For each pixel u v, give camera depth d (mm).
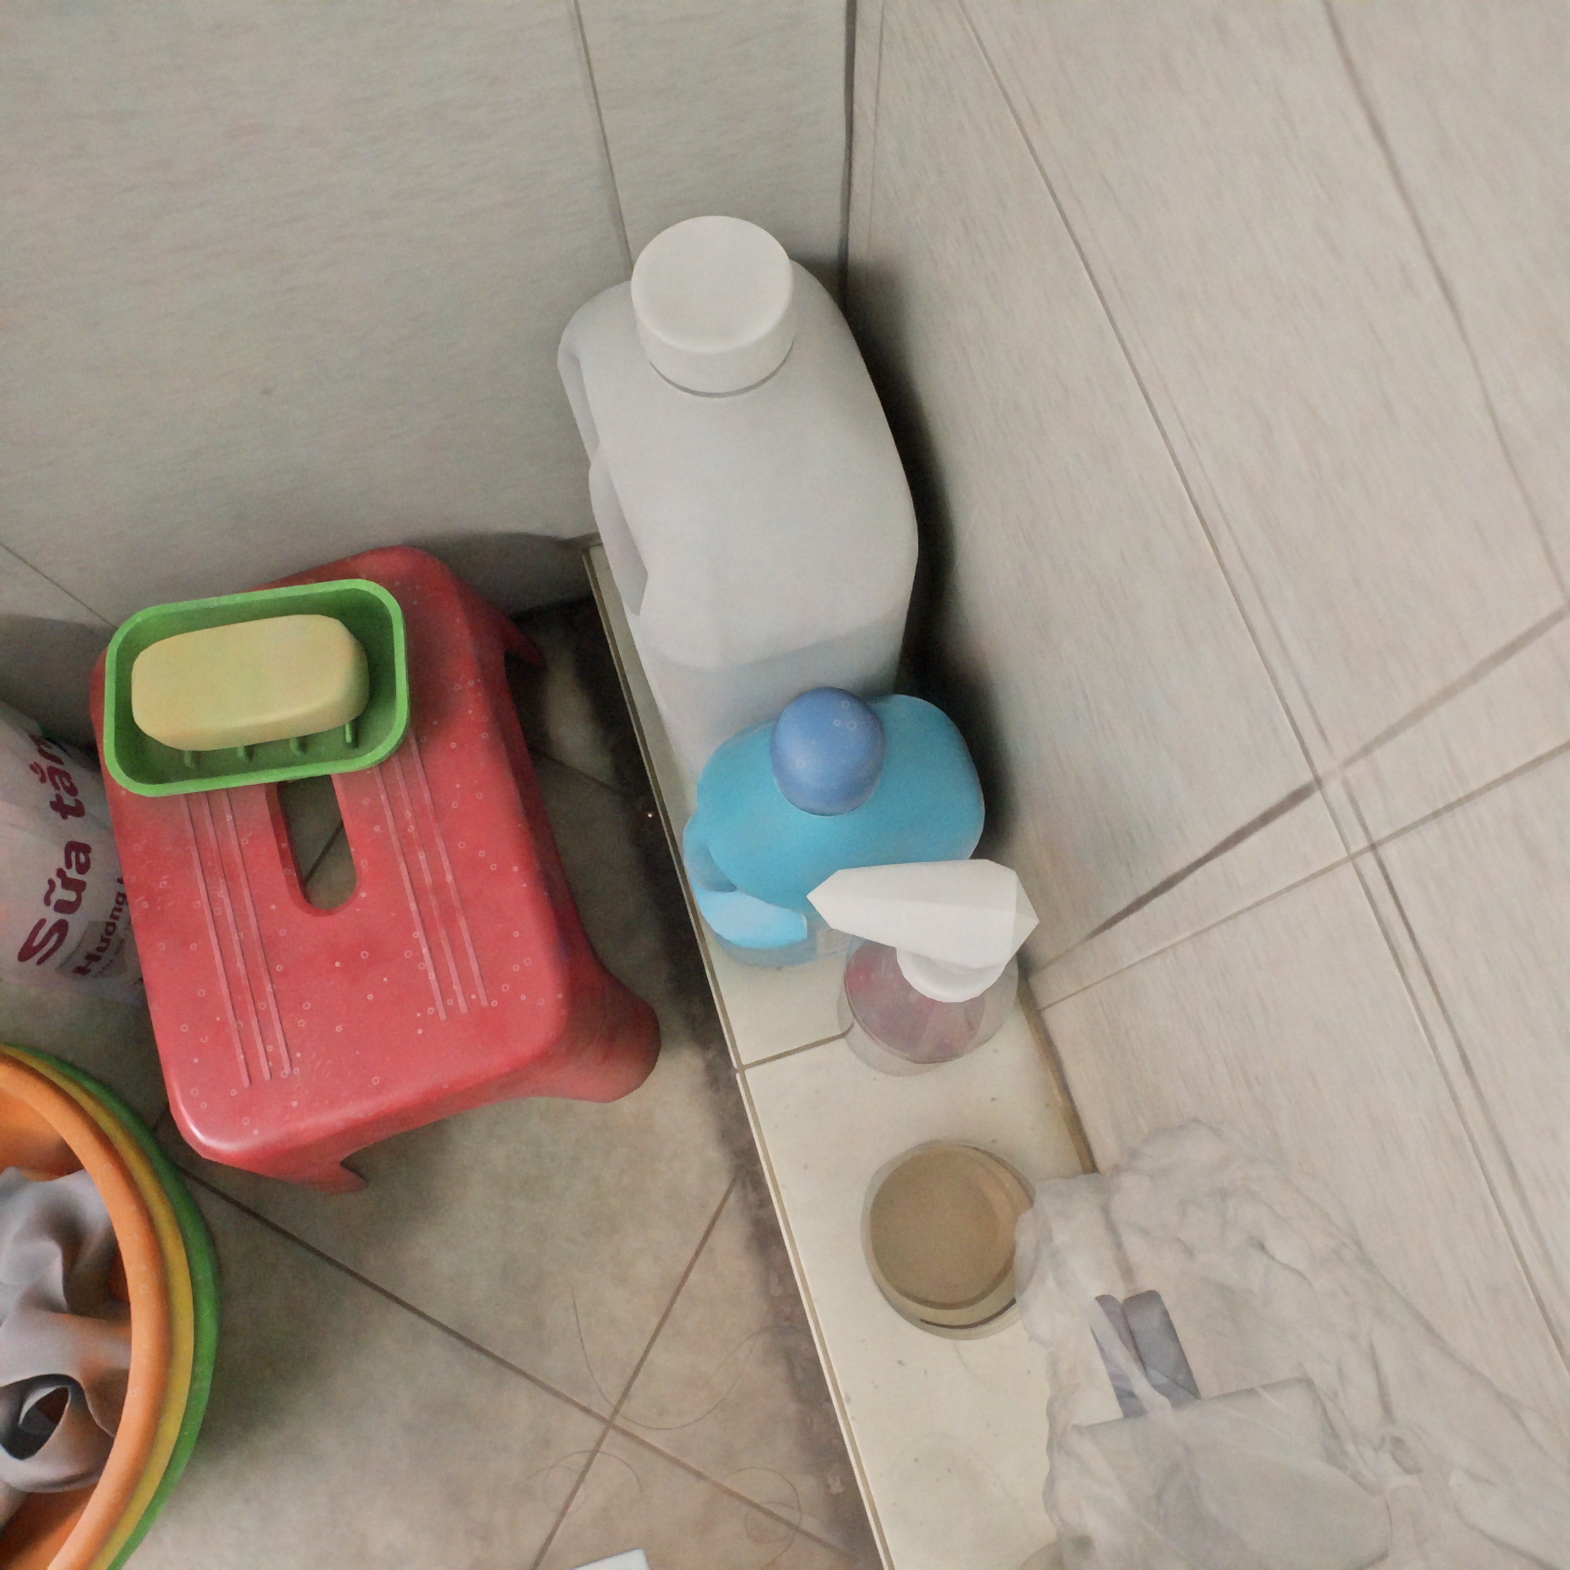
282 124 373
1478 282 165
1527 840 193
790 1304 634
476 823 545
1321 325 205
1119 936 430
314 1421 621
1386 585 210
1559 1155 208
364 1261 641
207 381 468
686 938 684
